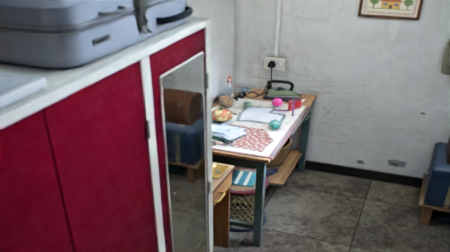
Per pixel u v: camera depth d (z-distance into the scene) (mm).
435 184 3230
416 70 3416
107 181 1168
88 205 1116
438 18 3197
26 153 895
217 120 3207
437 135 3611
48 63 1019
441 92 3438
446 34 3231
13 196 888
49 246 1018
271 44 3669
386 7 3252
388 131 3722
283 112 3420
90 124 1055
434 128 3590
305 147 3952
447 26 3204
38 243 983
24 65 1054
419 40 3307
